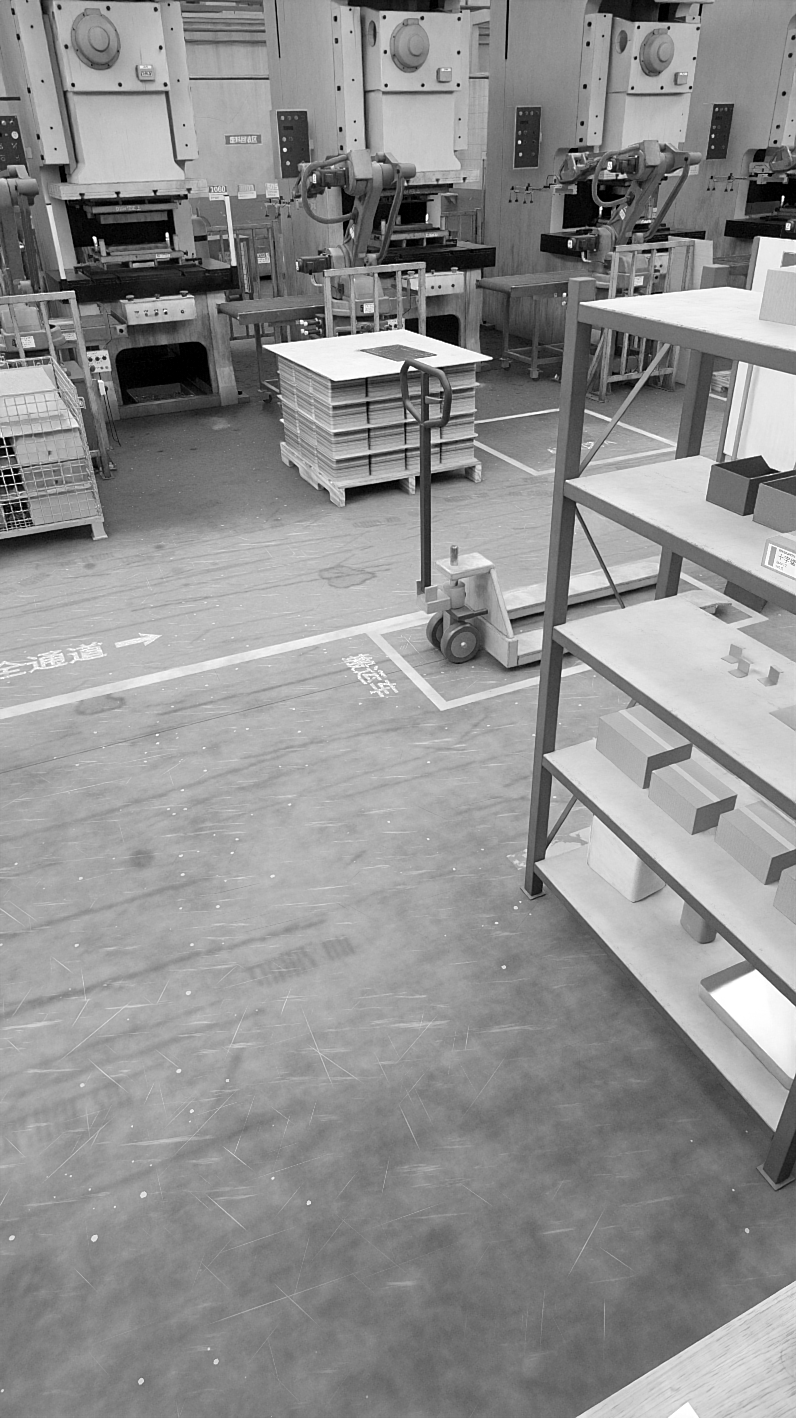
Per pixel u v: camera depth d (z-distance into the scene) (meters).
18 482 5.104
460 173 7.664
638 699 1.921
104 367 6.583
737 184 9.750
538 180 9.039
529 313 9.738
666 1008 2.132
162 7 6.474
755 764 1.673
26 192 5.096
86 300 6.871
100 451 5.991
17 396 4.614
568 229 9.182
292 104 8.196
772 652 2.028
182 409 7.575
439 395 5.516
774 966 1.750
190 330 7.342
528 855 2.590
